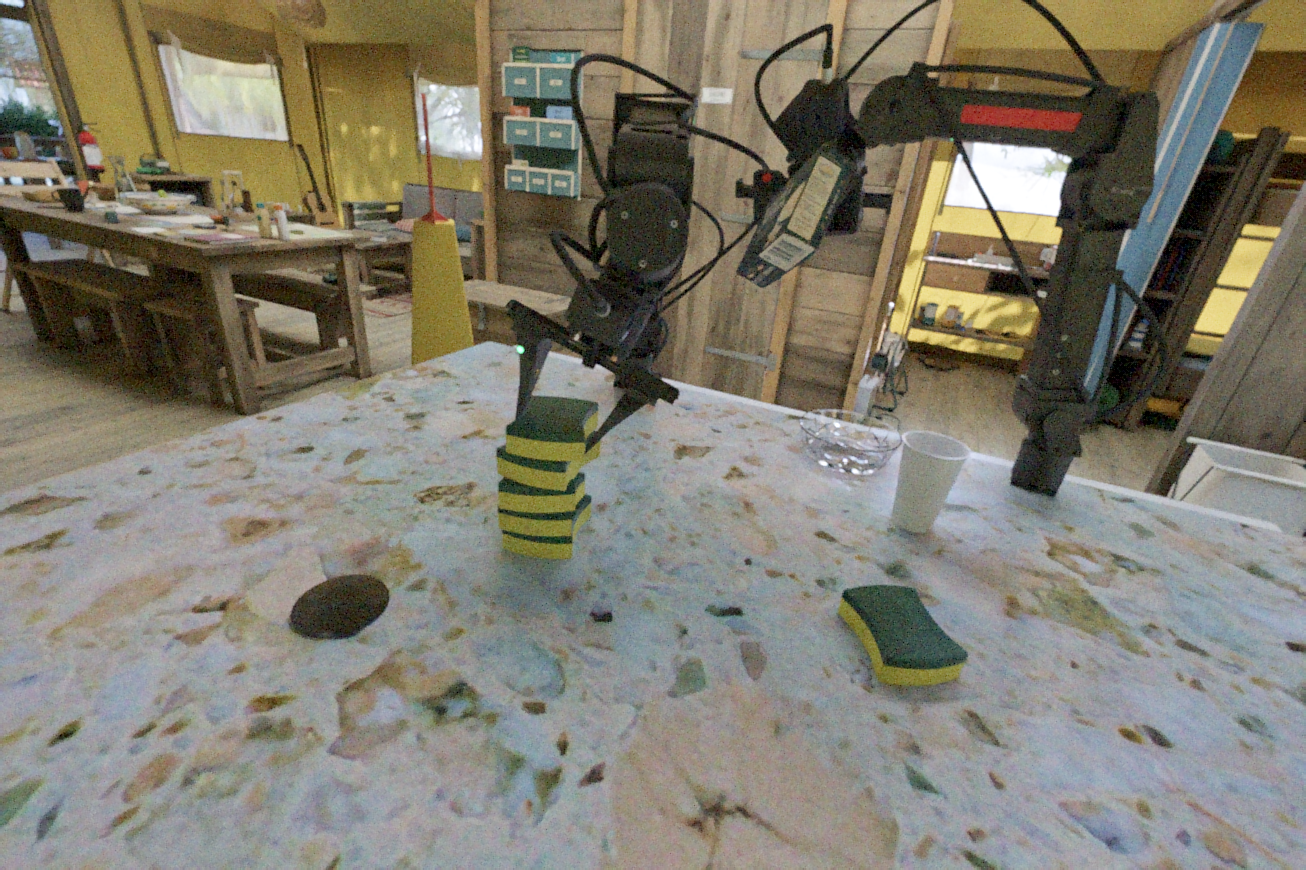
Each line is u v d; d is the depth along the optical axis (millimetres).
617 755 378
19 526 536
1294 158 3382
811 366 3091
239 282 3541
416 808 338
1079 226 640
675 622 494
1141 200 605
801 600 533
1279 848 359
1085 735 423
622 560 565
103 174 4988
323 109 6477
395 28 5496
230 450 694
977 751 404
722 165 2872
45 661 407
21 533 527
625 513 641
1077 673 479
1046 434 723
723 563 574
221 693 395
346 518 590
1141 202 606
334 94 6338
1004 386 4112
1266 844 360
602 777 364
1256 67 3385
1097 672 482
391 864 310
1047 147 622
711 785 365
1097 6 3330
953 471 612
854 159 653
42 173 3671
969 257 4265
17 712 371
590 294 373
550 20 3027
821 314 2972
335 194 6853
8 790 328
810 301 2973
